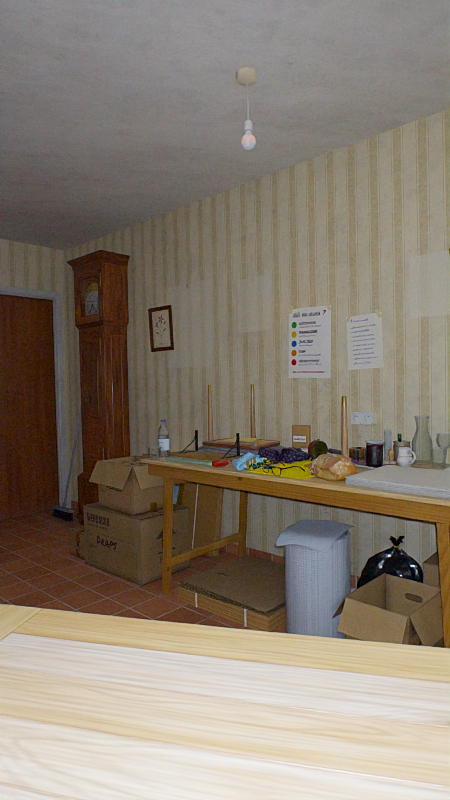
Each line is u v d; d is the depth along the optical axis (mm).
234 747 540
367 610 1989
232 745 543
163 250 3877
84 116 2428
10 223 3991
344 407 2288
